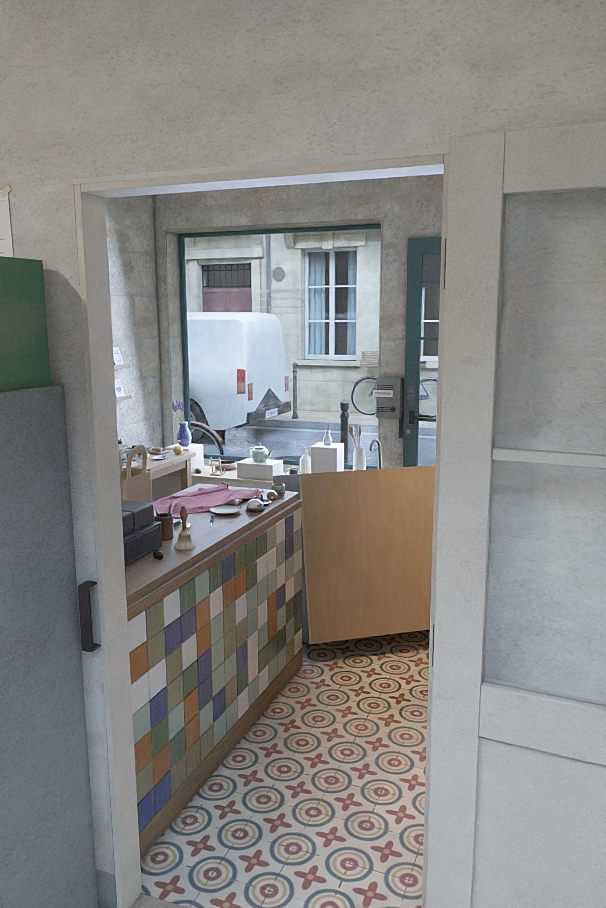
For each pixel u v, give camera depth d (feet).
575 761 5.010
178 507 10.961
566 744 4.976
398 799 9.031
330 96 5.137
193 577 8.724
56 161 6.032
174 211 19.419
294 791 9.190
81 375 6.314
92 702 6.933
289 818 8.697
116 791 7.034
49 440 6.272
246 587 10.167
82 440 6.431
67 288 6.209
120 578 6.868
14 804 6.159
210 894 7.562
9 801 6.101
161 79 5.572
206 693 9.239
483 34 4.719
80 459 6.476
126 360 18.908
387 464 18.536
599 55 4.508
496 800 5.309
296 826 8.561
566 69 4.585
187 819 8.689
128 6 5.565
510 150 4.483
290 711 11.046
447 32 4.793
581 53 4.540
